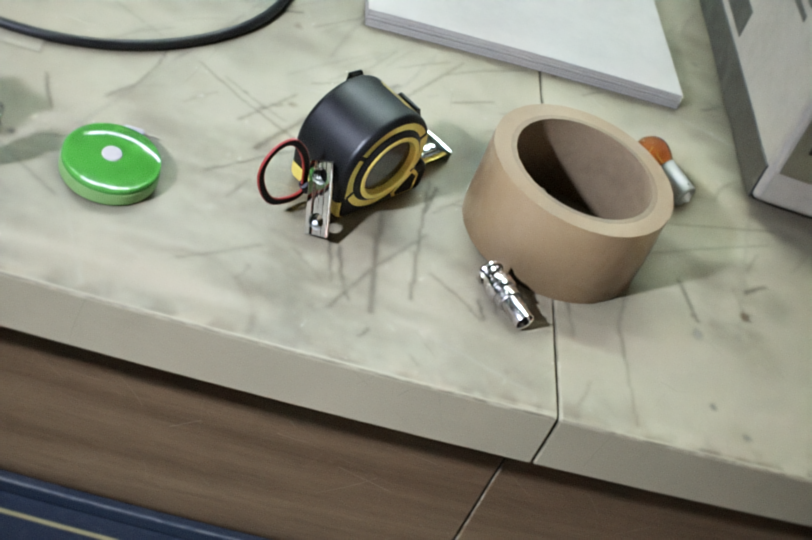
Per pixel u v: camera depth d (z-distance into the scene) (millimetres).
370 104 651
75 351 654
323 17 800
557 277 674
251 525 741
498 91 802
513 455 643
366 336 624
